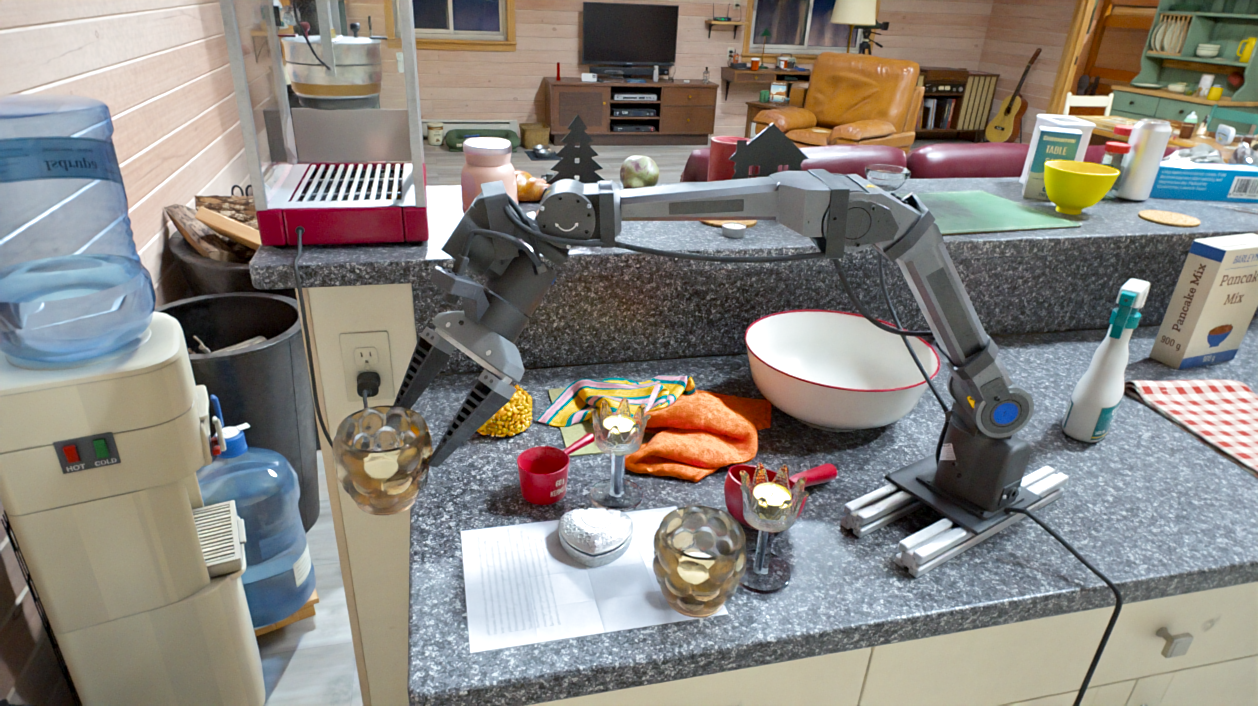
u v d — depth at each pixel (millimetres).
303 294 1094
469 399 738
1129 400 1211
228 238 2387
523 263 752
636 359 1268
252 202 2582
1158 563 858
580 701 742
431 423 1063
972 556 855
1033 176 1552
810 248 1213
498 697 680
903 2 8268
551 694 694
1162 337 1338
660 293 1224
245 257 2389
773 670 790
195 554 1426
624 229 1250
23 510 1236
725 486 871
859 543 867
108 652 1404
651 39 7704
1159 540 895
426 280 1090
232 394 1874
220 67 3188
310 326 1117
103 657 1403
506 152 1216
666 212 734
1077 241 1331
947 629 789
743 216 738
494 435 1041
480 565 809
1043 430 1115
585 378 1203
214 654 1509
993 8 8504
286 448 2044
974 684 886
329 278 1057
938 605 784
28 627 1484
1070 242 1328
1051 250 1326
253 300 2184
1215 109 5280
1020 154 3023
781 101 6787
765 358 1188
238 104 991
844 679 824
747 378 1226
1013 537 889
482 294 734
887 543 870
